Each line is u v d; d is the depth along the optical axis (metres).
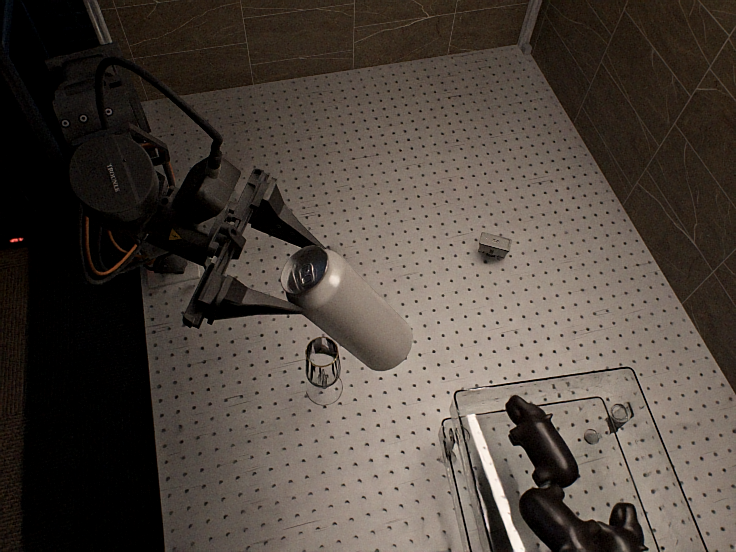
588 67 1.238
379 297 0.628
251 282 1.102
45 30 1.978
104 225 0.525
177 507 0.898
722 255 0.986
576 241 1.173
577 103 1.304
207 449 0.944
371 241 1.157
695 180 1.010
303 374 1.013
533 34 1.424
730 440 0.979
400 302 1.090
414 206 1.204
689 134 1.002
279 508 0.902
